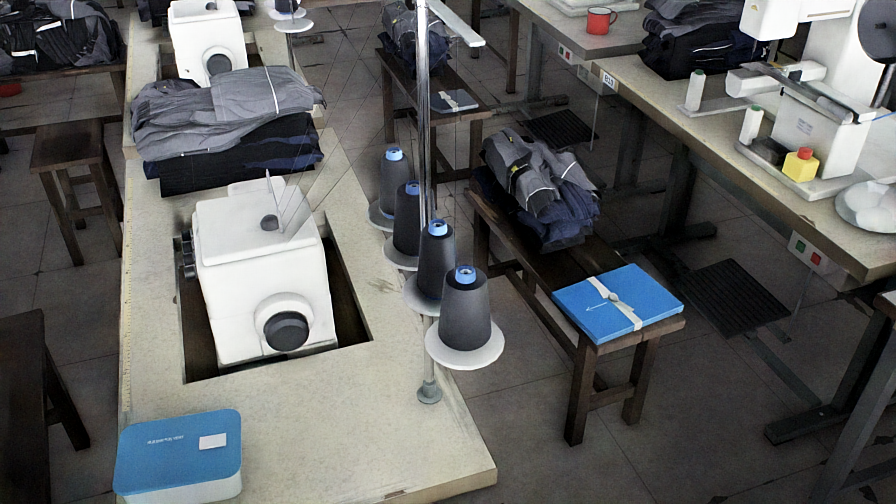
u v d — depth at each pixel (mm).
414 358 1268
